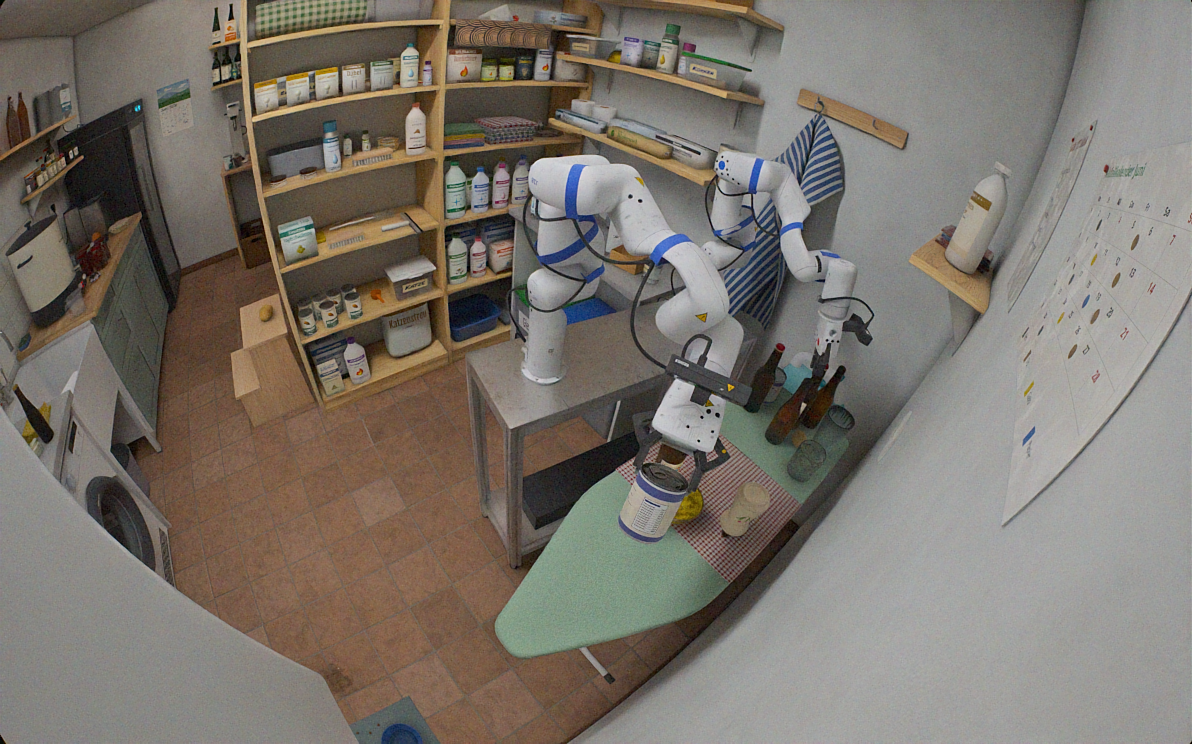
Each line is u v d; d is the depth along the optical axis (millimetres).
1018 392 224
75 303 1059
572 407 1136
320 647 1238
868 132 1082
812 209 1367
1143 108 89
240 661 280
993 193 622
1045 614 70
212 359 2157
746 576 1759
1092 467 88
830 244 1366
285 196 1545
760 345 1765
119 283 1433
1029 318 294
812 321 1534
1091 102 249
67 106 866
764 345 1749
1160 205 73
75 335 999
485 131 1808
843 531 618
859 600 270
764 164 976
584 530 912
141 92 1597
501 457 2066
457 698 1233
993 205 630
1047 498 113
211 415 1865
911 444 602
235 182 2710
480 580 1600
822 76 1119
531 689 1309
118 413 1358
